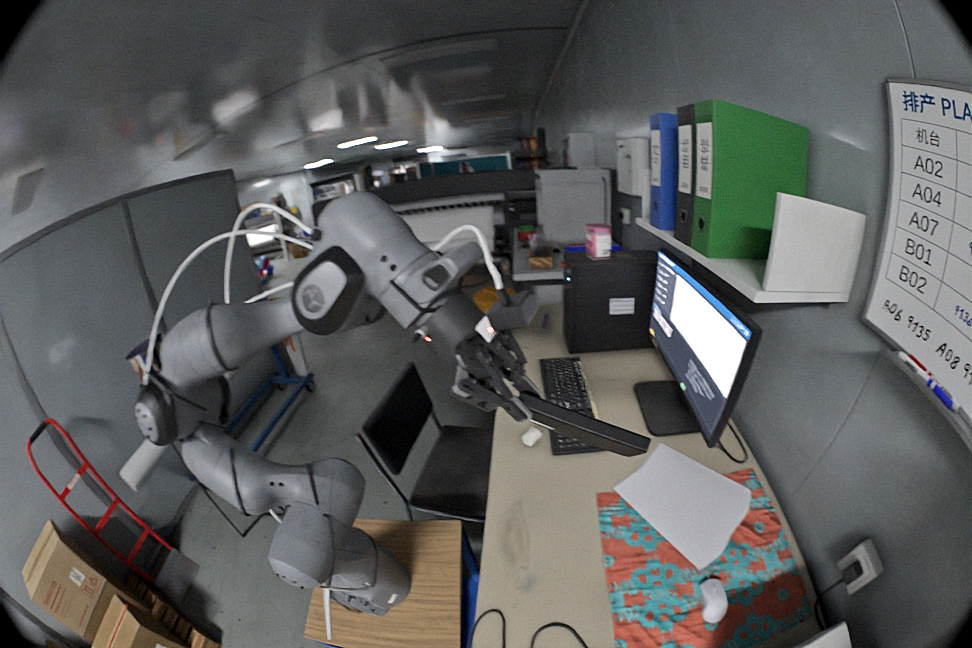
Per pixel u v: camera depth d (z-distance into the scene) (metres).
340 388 2.387
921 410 0.170
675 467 0.699
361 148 9.798
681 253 1.160
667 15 0.712
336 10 1.291
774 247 0.355
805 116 0.361
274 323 0.435
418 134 9.126
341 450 1.809
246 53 1.368
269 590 0.953
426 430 1.941
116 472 0.817
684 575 0.454
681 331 0.792
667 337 0.896
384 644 0.453
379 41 2.012
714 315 0.608
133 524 0.810
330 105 3.688
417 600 0.559
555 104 3.976
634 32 1.032
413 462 1.717
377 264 0.336
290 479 0.427
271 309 0.433
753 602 0.339
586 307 1.104
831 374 0.420
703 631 0.333
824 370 0.443
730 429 0.766
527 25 2.031
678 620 0.372
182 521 1.166
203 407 0.400
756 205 0.476
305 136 5.301
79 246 0.661
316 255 0.336
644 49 1.010
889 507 0.190
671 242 0.700
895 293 0.236
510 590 0.502
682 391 0.783
